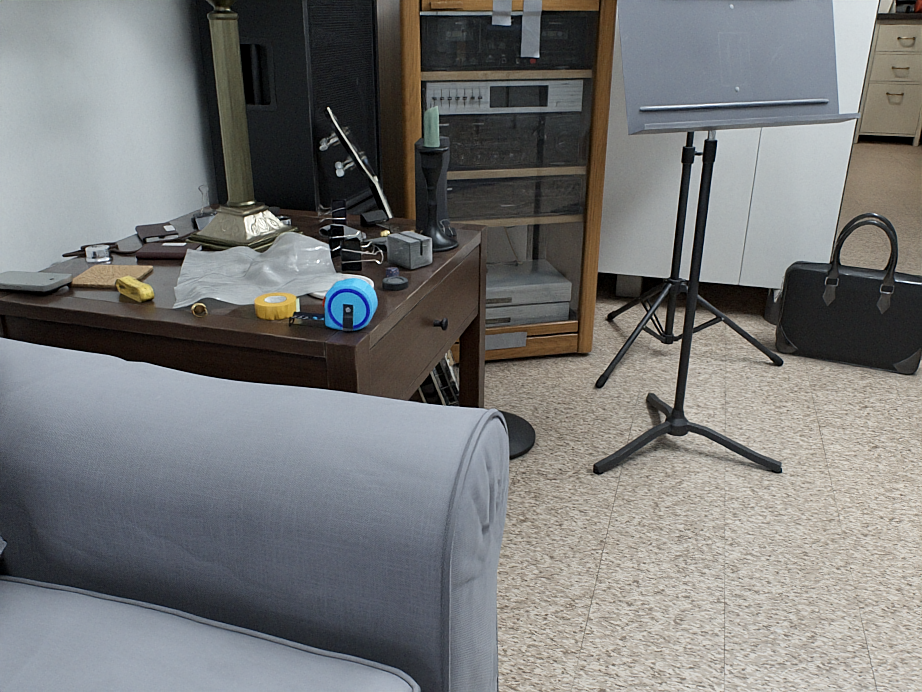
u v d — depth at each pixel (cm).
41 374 90.9
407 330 123.8
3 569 92.4
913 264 333.9
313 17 167.7
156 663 70.3
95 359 94.6
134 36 155.7
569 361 241.9
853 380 230.2
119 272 130.6
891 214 413.9
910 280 225.6
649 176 264.9
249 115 174.0
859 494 176.5
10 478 86.8
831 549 158.6
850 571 152.5
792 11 162.0
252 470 79.5
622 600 144.8
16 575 92.0
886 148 605.8
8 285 122.1
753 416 209.9
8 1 127.5
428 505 74.1
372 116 202.0
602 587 148.0
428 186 143.2
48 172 139.3
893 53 597.5
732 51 157.7
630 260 277.1
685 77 154.4
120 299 120.5
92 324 116.4
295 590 79.9
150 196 165.7
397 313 118.0
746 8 158.2
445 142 153.9
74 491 84.2
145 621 76.2
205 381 91.8
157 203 168.1
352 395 87.4
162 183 168.9
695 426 190.8
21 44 130.8
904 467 186.9
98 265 134.1
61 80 139.7
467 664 81.3
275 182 178.0
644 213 269.8
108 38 149.2
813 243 257.5
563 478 182.1
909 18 583.9
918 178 500.7
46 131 137.8
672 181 263.3
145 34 158.6
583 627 138.5
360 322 108.2
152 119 163.5
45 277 124.0
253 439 81.3
